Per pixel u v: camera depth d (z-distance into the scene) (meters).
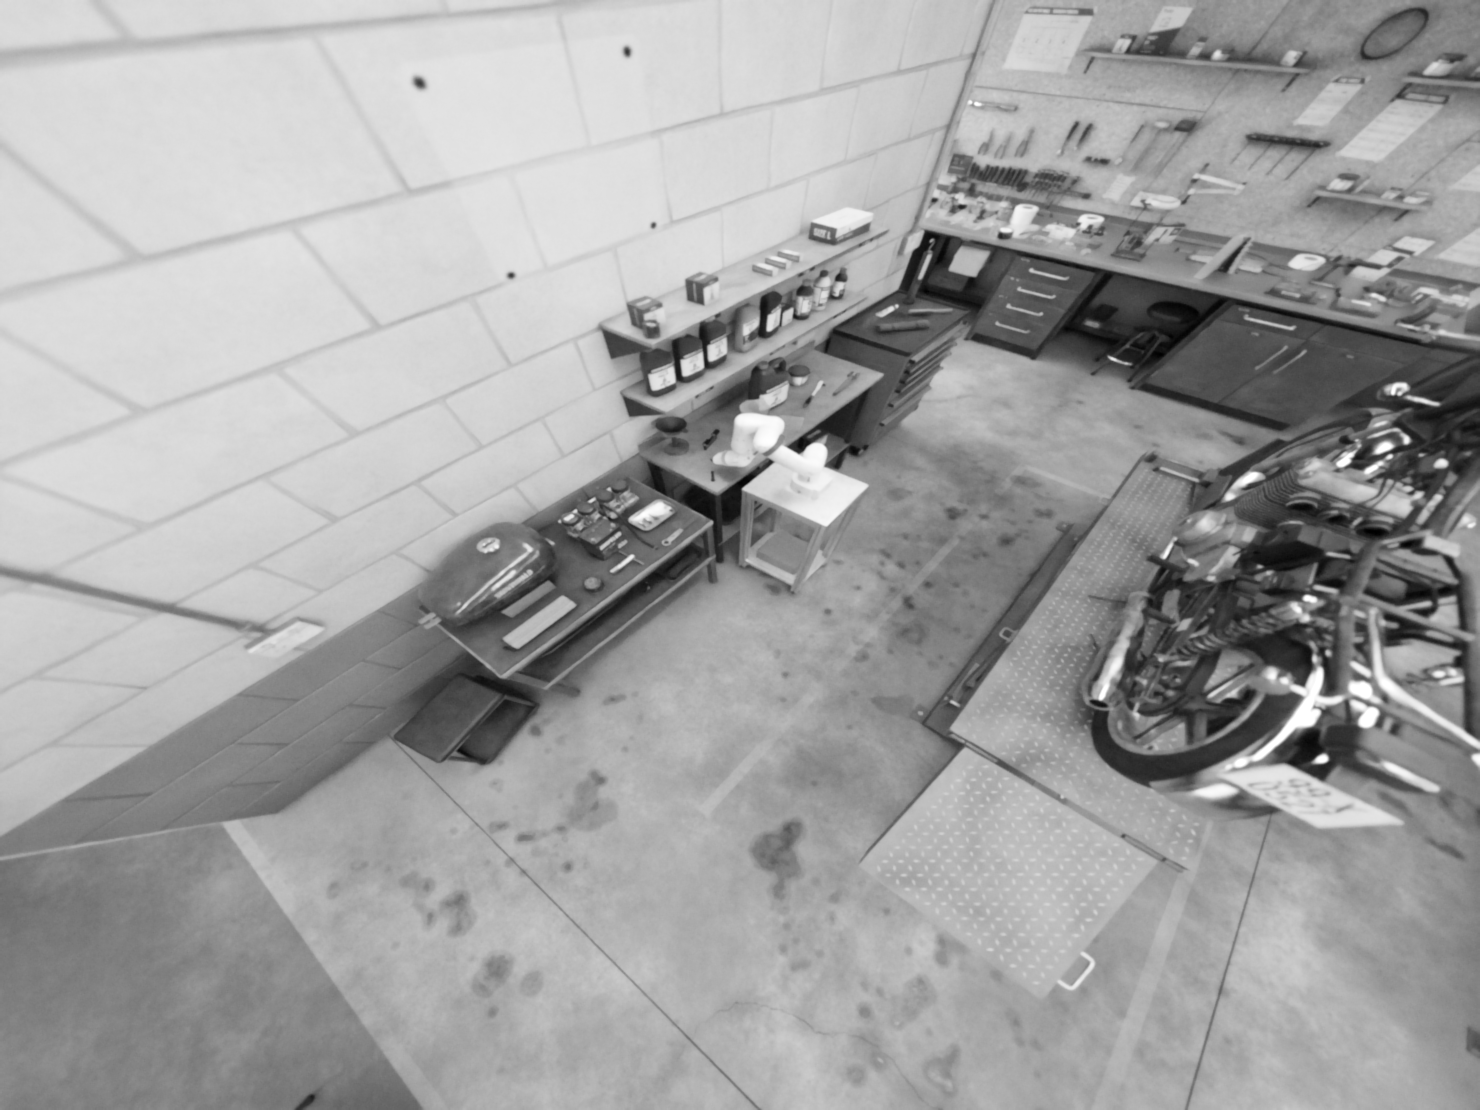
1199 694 1.173
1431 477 1.170
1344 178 2.608
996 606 2.450
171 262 0.708
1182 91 2.751
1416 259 2.758
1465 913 1.685
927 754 2.017
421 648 1.823
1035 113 3.164
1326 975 1.589
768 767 1.990
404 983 1.590
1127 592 1.839
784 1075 1.458
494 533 1.464
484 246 0.998
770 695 2.175
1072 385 3.610
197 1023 1.535
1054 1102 1.422
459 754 2.028
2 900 1.732
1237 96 2.658
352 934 1.668
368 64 0.711
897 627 2.381
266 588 1.186
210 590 1.090
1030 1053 1.483
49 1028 1.530
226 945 1.652
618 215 1.164
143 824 1.437
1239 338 2.961
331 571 1.288
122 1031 1.524
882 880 1.435
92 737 1.132
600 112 0.978
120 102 0.589
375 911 1.706
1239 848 1.807
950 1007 1.547
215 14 0.593
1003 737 1.516
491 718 2.035
